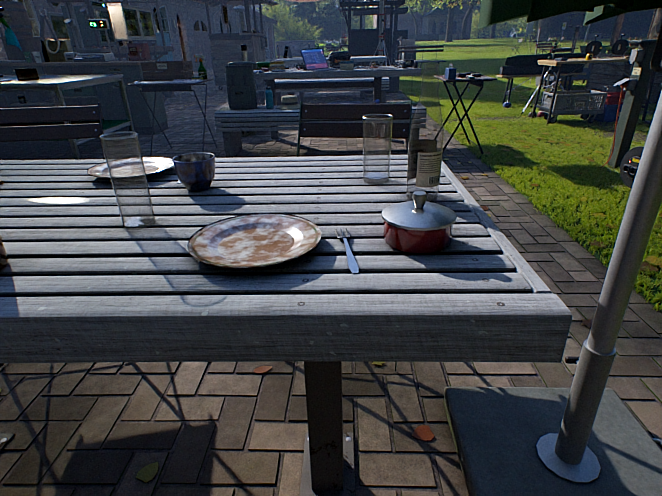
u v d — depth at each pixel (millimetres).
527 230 2557
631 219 805
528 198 3060
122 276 574
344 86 4919
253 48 10433
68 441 1275
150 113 5518
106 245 665
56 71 5517
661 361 1519
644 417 1302
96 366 1562
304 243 619
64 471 1183
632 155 3040
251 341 500
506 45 35499
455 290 526
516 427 1180
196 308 499
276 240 647
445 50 33545
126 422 1331
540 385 1424
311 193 876
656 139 742
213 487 1129
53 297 530
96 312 497
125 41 7789
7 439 1277
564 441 1051
